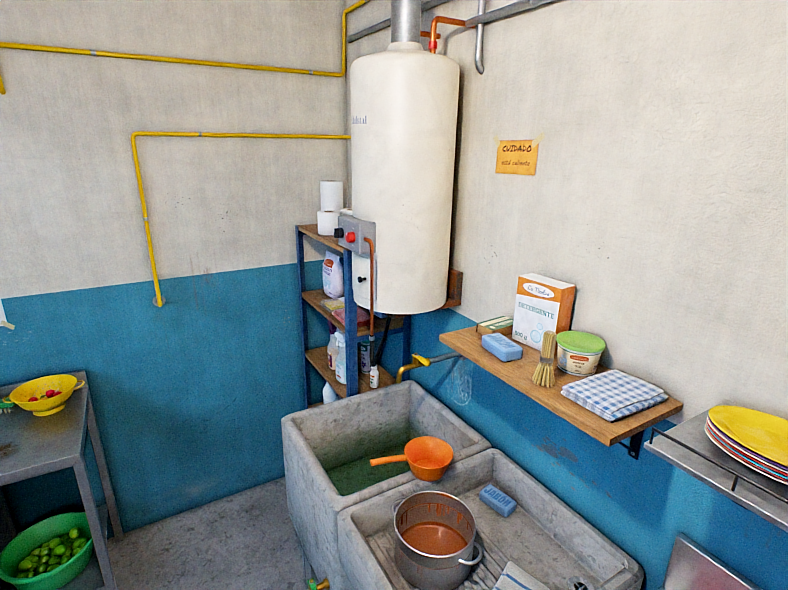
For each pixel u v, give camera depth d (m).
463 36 1.408
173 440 2.246
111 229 1.853
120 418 2.088
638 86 0.965
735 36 0.804
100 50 1.671
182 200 1.954
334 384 2.098
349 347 1.834
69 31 1.612
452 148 1.388
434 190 1.367
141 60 1.741
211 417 2.313
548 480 1.377
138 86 1.760
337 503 1.307
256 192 2.101
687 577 1.011
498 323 1.322
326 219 1.961
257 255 2.190
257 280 2.226
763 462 0.684
